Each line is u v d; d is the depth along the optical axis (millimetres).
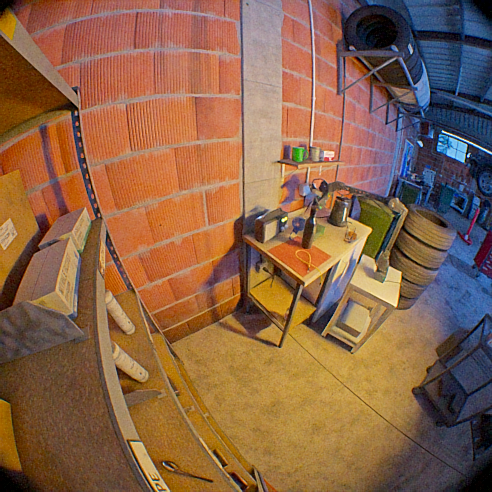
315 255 1064
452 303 1413
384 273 1026
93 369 158
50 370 130
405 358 1093
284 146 1159
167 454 249
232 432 836
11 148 286
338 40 868
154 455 237
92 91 426
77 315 224
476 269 1795
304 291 1554
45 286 185
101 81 425
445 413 401
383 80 1207
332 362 1249
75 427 82
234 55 660
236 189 1108
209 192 1012
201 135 825
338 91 1149
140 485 52
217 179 1001
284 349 1405
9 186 216
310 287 1474
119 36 336
